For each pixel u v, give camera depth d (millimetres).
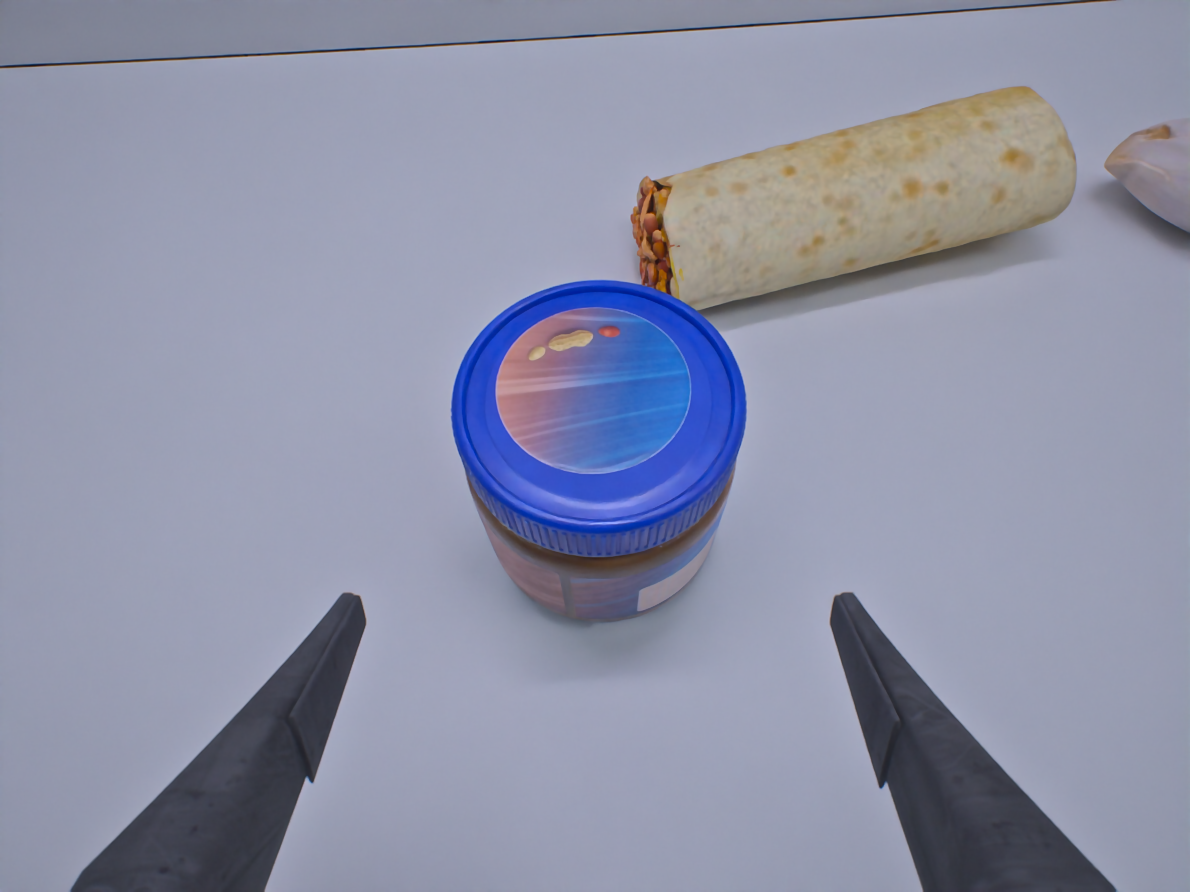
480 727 262
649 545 202
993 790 112
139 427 324
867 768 252
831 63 424
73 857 247
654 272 323
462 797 251
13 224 384
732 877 238
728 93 415
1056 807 245
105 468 315
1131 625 271
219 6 419
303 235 375
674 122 406
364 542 296
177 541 299
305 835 248
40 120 422
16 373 340
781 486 302
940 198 311
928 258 355
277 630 280
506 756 257
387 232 374
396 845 245
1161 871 236
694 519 206
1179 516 290
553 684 268
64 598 289
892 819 244
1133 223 361
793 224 308
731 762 254
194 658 276
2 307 358
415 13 427
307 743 137
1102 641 269
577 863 241
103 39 433
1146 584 278
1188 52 418
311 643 149
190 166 401
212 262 368
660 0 427
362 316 349
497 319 220
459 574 288
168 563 294
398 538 296
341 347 341
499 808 249
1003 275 349
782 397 321
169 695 270
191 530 301
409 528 298
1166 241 355
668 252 312
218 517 303
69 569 294
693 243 305
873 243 315
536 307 225
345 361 338
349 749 260
